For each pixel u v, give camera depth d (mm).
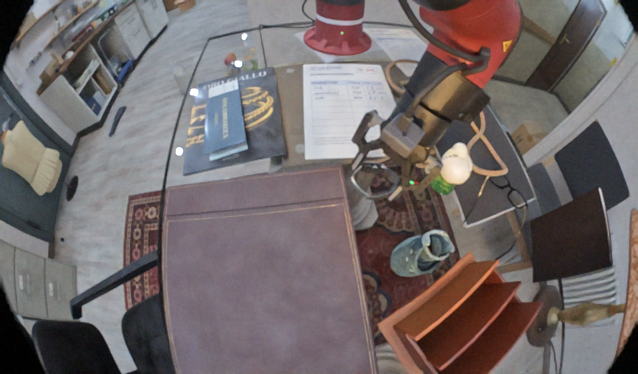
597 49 875
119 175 1138
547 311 220
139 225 995
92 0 815
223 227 315
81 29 875
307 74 489
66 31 639
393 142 202
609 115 357
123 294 785
